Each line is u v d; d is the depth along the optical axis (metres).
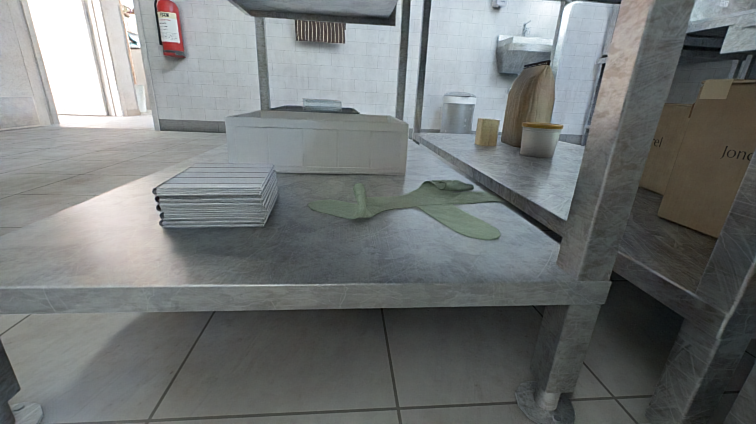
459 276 0.351
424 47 1.616
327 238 0.428
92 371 0.458
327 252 0.390
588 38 2.995
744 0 2.295
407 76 2.963
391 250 0.403
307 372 0.473
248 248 0.391
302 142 0.740
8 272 0.320
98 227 0.428
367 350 0.519
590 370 0.501
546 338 0.404
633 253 0.426
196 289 0.314
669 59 0.284
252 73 2.841
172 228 0.436
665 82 0.290
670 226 0.530
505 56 2.805
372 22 1.467
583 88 3.141
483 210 0.565
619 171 0.315
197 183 0.444
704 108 0.499
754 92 0.440
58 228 0.420
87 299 0.307
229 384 0.448
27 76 2.689
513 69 2.846
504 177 0.819
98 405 0.411
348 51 2.852
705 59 2.554
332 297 0.331
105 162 1.665
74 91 3.843
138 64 5.125
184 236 0.414
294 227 0.457
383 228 0.468
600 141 0.322
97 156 1.792
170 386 0.441
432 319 0.599
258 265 0.354
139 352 0.495
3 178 1.320
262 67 1.520
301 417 0.407
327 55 2.847
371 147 0.761
